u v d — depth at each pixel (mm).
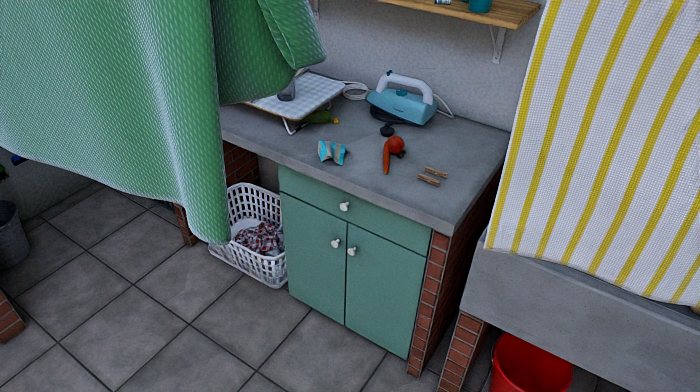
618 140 287
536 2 1380
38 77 472
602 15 248
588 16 250
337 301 1876
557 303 1164
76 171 552
